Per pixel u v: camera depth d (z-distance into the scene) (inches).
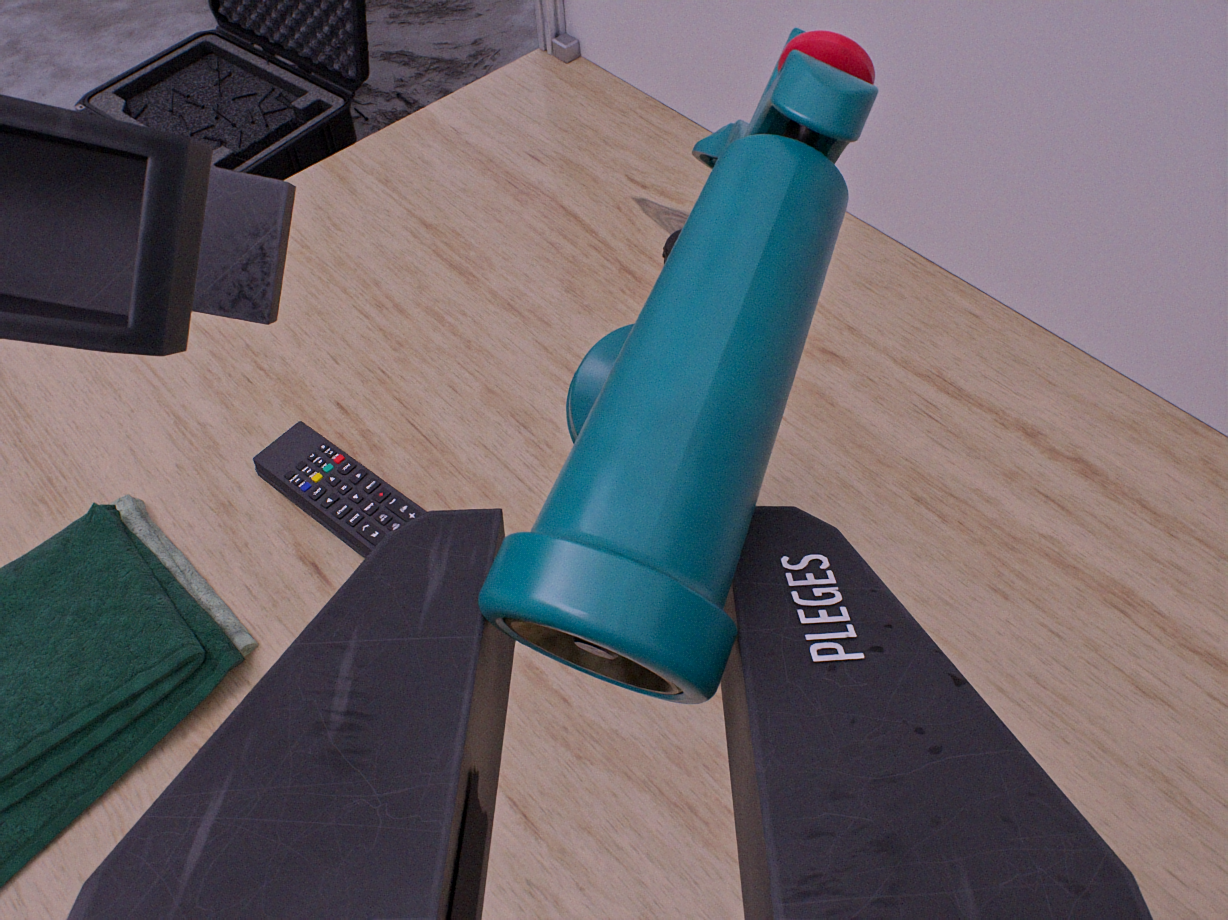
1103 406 27.72
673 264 5.28
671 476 4.65
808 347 29.34
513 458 27.23
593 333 29.92
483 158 35.10
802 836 3.92
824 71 5.34
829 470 26.69
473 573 5.20
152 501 26.72
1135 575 24.54
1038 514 25.67
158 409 28.64
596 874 20.74
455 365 29.31
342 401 28.61
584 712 22.85
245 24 90.57
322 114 83.50
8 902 20.71
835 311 30.18
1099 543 25.11
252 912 3.70
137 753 22.14
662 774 21.95
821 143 6.44
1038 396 27.99
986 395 28.07
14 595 23.44
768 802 4.05
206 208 6.98
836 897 3.71
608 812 21.49
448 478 26.89
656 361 4.92
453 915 3.91
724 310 4.98
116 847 3.94
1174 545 25.01
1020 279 29.16
